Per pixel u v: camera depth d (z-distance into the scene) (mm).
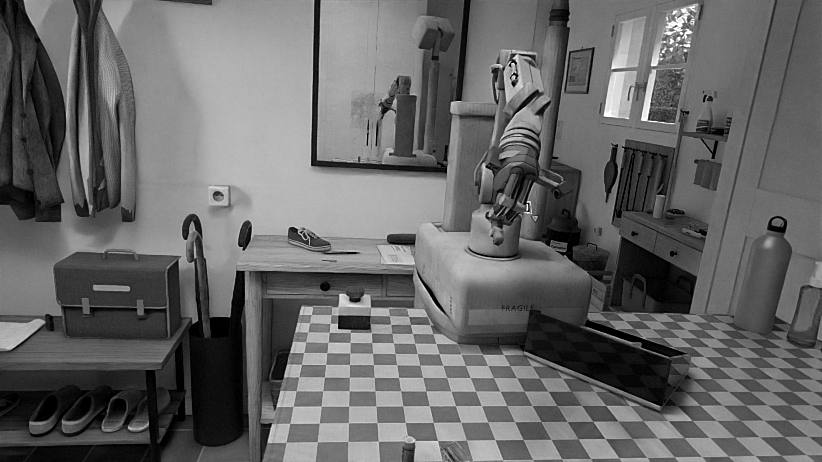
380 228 2104
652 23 3766
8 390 2078
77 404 1898
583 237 4717
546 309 1045
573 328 958
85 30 1708
